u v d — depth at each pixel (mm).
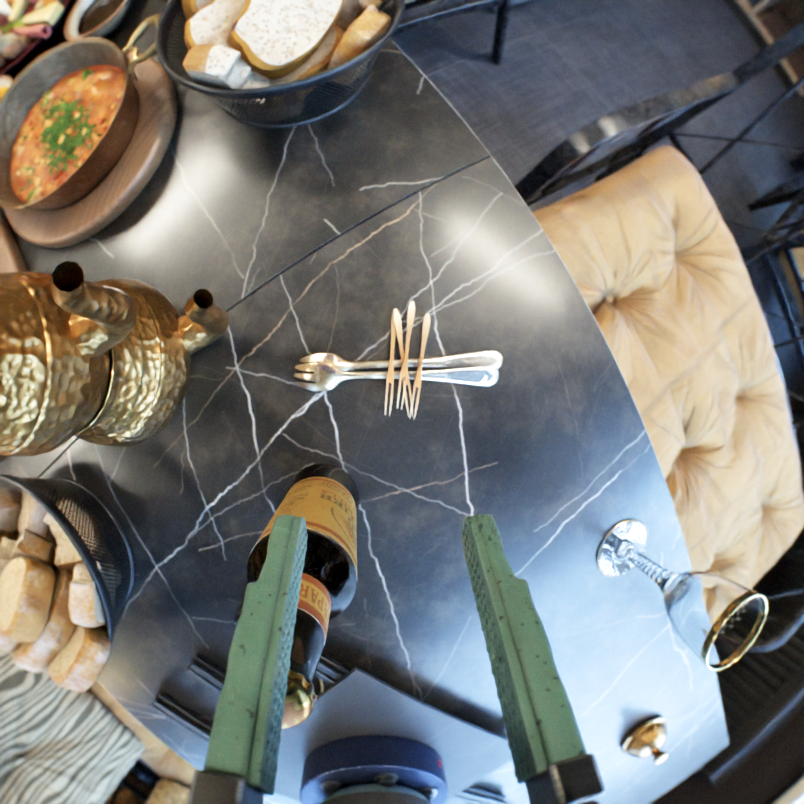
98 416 201
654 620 375
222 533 326
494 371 325
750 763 498
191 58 184
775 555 686
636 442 347
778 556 695
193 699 341
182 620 331
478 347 327
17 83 205
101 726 540
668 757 424
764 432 647
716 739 436
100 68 239
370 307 318
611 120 425
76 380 159
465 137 309
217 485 322
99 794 447
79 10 231
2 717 390
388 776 285
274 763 66
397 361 320
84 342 159
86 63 232
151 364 233
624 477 350
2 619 189
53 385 144
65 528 227
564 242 568
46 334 139
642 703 393
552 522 348
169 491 319
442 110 305
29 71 205
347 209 309
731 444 661
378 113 301
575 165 593
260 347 314
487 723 371
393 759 297
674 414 627
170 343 249
